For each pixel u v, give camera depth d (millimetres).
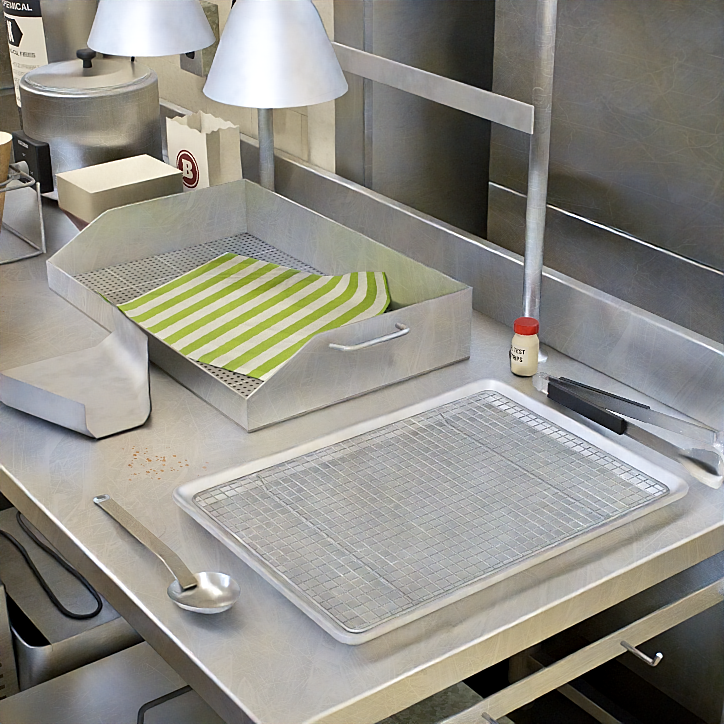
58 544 1490
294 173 2260
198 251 2137
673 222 1881
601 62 1911
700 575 2016
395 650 1282
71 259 2044
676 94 1817
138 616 1354
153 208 2097
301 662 1266
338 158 2219
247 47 1573
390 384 1762
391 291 1933
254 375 1753
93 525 1472
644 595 2127
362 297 1967
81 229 2230
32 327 1923
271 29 1565
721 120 1769
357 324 1693
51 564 2463
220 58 1602
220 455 1605
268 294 1983
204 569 1399
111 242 2074
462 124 2259
